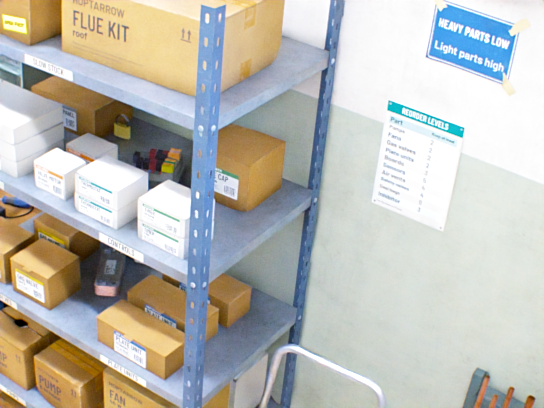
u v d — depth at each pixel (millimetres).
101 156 2387
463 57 2079
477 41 2040
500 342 2354
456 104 2145
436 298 2417
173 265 2141
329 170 2445
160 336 2404
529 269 2214
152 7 1929
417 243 2379
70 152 2419
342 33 2243
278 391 2931
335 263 2569
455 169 2216
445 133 2190
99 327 2460
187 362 2246
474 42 2046
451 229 2300
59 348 2790
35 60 2112
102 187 2206
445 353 2476
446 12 2055
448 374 2500
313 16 2270
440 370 2511
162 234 2165
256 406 2896
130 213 2266
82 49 2095
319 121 2367
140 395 2481
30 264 2564
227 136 2391
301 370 2829
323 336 2713
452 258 2335
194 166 1951
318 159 2387
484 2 1993
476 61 2064
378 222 2424
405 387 2612
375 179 2366
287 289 2717
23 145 2371
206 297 2150
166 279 2658
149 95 1970
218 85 1856
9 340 2791
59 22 2201
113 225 2242
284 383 2862
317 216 2535
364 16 2187
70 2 2052
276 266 2704
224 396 2619
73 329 2525
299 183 2523
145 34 1972
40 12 2134
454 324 2418
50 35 2194
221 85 1992
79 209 2290
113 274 2695
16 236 2673
